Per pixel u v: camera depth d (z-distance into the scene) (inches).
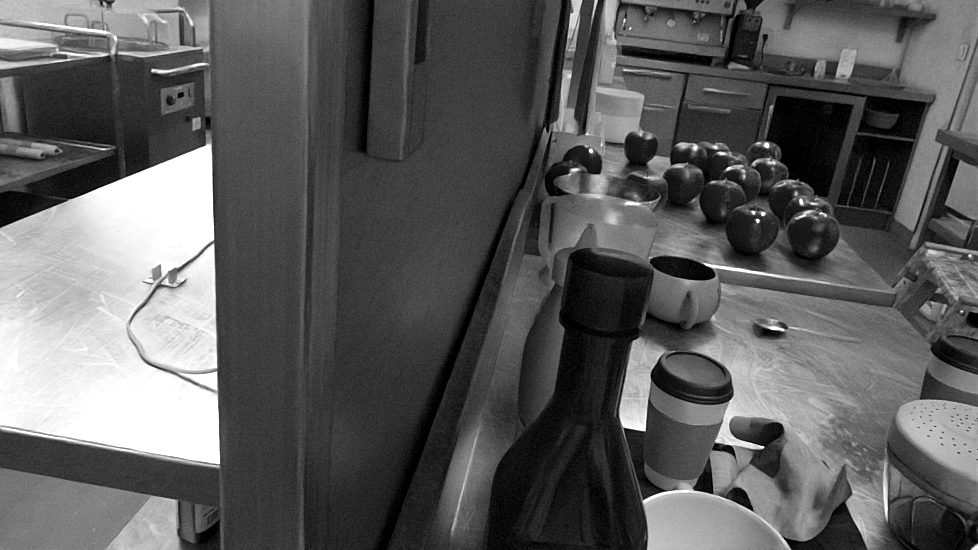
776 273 43.87
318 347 9.30
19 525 66.68
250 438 9.42
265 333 8.86
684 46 186.42
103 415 23.86
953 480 20.90
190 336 29.29
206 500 22.58
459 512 22.54
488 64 22.59
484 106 23.15
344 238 9.88
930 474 21.40
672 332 36.41
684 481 24.13
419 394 18.55
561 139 60.37
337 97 8.59
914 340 38.70
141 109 111.52
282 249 8.46
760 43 203.69
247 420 9.33
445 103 16.08
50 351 27.13
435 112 15.06
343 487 11.92
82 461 22.71
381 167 11.30
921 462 21.64
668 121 189.96
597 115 71.78
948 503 21.11
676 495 20.35
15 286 31.72
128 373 26.32
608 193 50.89
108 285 32.78
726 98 186.19
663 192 51.28
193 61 122.90
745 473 24.07
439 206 17.32
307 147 8.02
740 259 45.60
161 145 117.00
